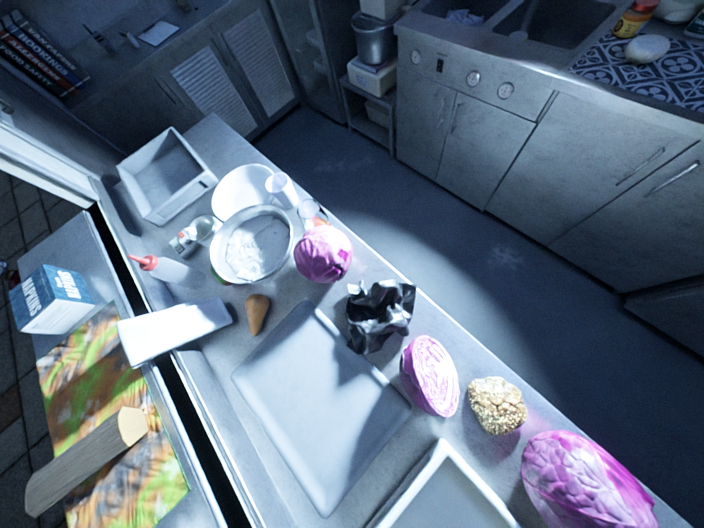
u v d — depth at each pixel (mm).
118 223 860
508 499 459
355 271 692
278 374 615
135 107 1586
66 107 1440
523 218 1389
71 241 825
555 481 362
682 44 773
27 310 622
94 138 1418
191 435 524
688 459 1042
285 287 714
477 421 512
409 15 1118
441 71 1125
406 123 1547
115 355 625
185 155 1025
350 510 496
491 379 525
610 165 902
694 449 1049
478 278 1486
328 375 592
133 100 1559
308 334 639
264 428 571
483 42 954
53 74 1362
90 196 863
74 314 671
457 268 1533
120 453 531
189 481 486
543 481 375
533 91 916
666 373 1159
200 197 925
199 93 1776
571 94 825
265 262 687
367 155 2027
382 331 550
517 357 1296
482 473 480
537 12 1062
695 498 997
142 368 598
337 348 612
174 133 1036
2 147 677
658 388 1145
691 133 690
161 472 501
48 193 2710
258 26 1762
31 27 1227
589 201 1050
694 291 938
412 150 1694
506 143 1143
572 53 846
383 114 1848
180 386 569
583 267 1321
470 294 1460
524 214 1363
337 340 619
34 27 1237
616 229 1049
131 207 978
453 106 1217
